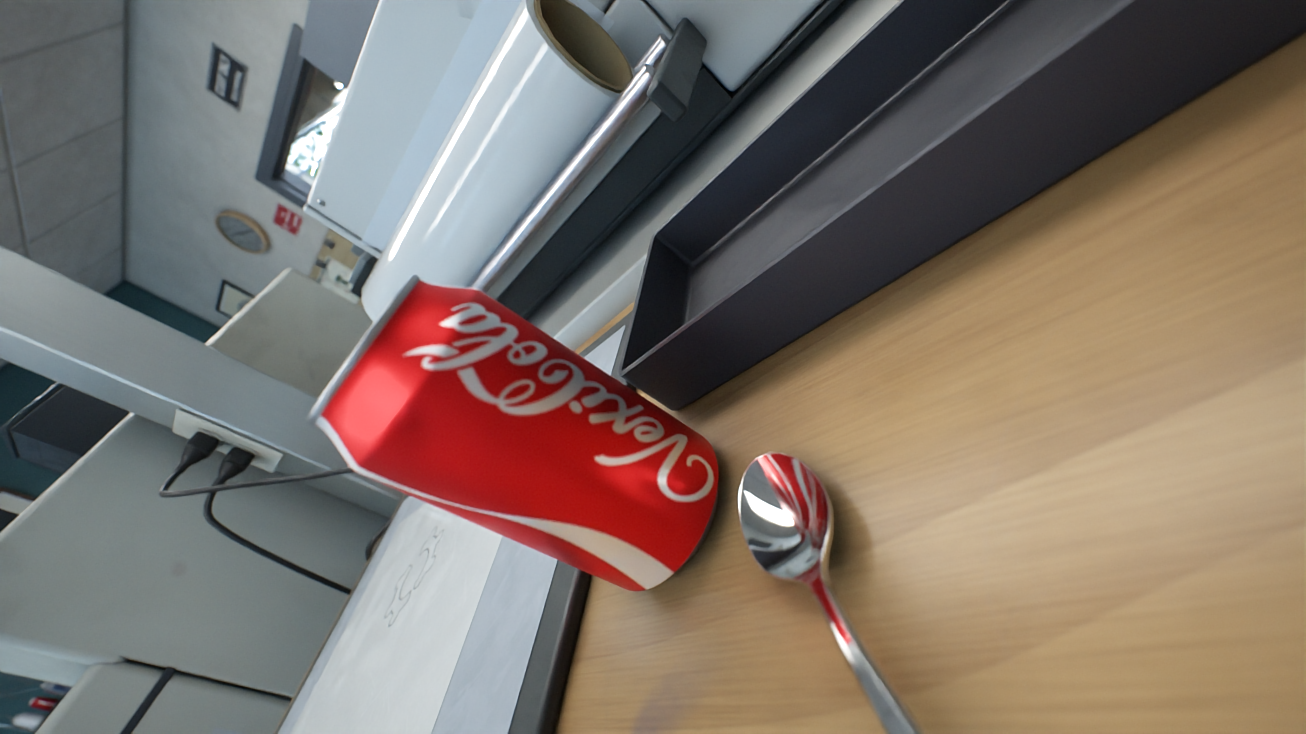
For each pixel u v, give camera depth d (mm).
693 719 138
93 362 540
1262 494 80
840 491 142
